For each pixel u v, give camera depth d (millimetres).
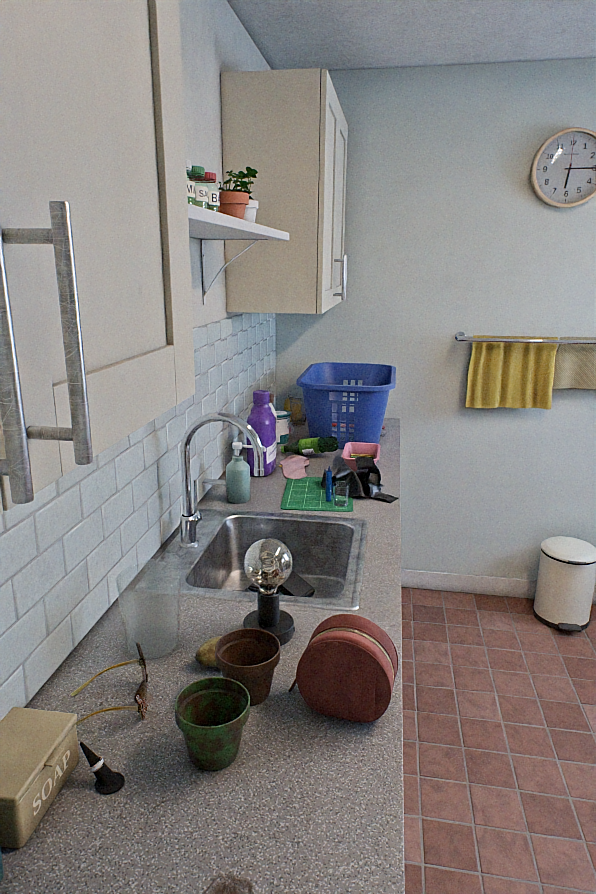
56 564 1096
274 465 2214
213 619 1287
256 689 1022
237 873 757
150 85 621
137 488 1431
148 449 1483
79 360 405
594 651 2731
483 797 1979
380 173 2723
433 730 2255
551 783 2036
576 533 3031
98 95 518
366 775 900
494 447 2978
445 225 2740
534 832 1863
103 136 529
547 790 2010
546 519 3036
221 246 2033
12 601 973
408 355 2922
